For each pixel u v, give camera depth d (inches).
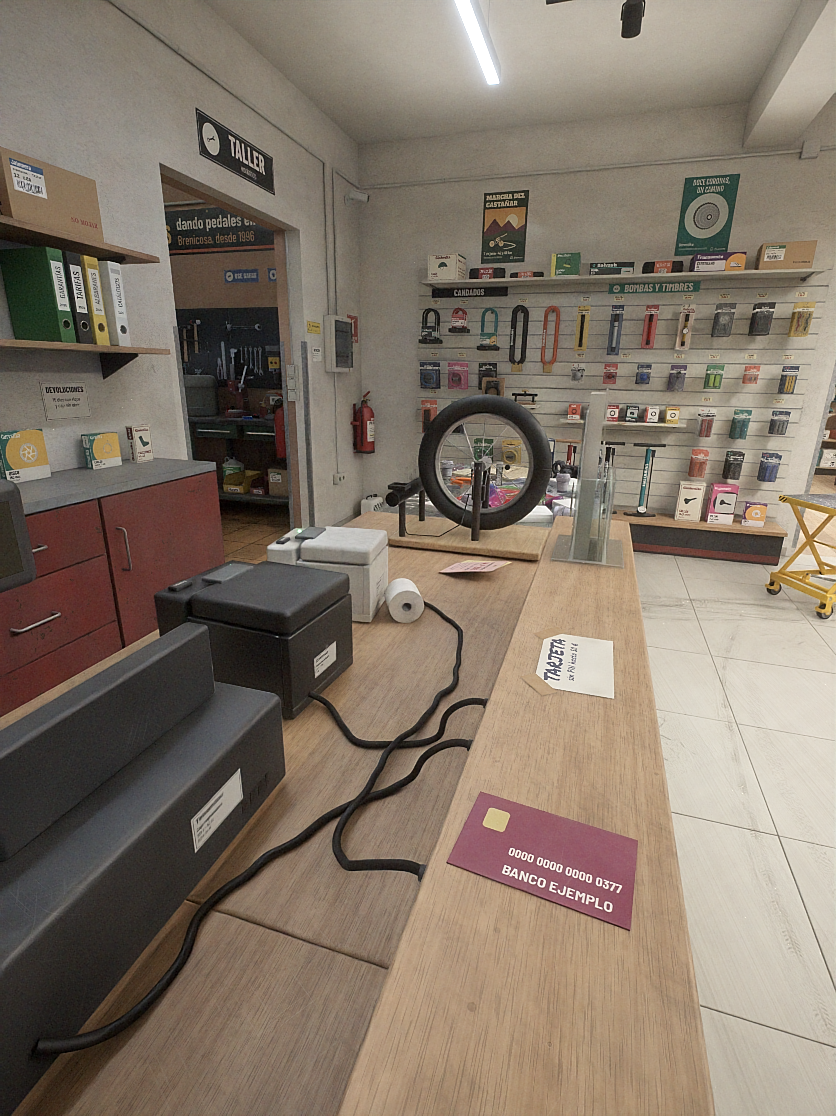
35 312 77.26
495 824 11.75
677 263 150.79
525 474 87.05
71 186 76.40
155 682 17.13
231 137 118.47
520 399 180.17
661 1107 7.27
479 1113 7.18
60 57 82.02
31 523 68.41
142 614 87.39
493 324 175.97
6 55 75.05
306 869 17.55
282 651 23.91
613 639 20.19
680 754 79.89
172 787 15.62
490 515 50.10
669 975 8.87
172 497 90.79
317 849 18.29
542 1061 7.73
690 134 147.86
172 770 16.28
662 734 84.30
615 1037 8.03
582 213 160.52
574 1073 7.61
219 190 116.96
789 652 110.32
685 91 137.80
